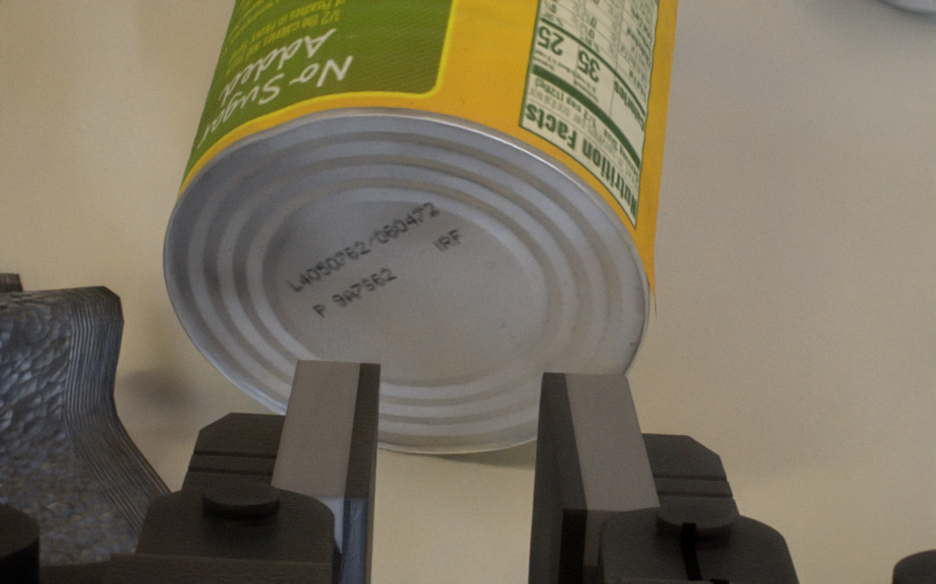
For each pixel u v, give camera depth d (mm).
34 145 448
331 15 374
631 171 376
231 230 377
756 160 467
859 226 459
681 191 459
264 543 152
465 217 369
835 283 448
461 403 401
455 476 408
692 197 459
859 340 439
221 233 378
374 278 381
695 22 493
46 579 157
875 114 480
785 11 498
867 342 439
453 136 357
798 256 451
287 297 386
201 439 188
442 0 373
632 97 385
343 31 370
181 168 449
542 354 389
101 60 466
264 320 391
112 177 445
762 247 452
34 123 452
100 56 466
